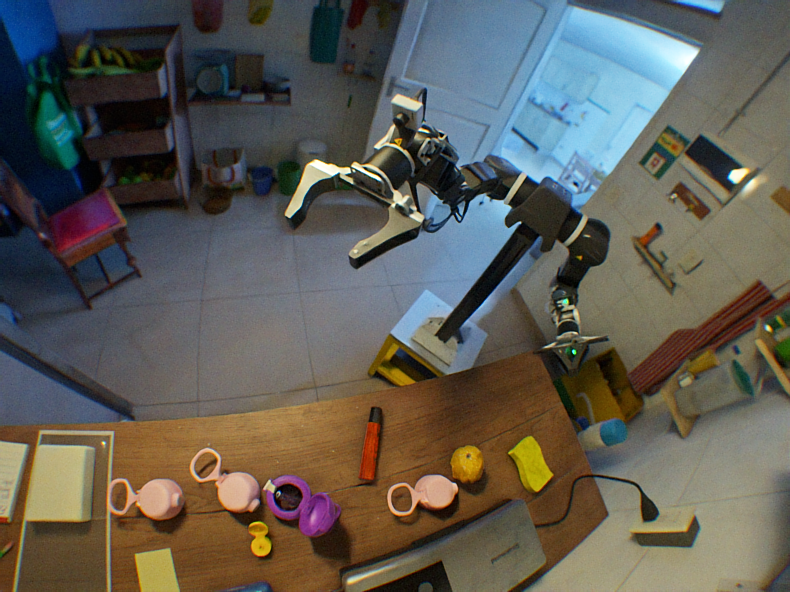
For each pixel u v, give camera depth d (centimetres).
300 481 38.1
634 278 128.4
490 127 206.0
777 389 40.5
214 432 40.7
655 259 112.6
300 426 46.2
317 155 209.4
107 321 117.3
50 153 93.4
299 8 133.1
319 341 153.2
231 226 184.6
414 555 31.9
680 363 98.6
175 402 109.5
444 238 240.8
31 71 69.5
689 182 92.7
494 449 52.5
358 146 241.2
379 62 181.4
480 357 175.9
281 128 204.2
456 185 48.0
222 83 138.2
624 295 135.0
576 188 332.3
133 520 27.1
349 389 141.5
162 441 36.4
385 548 36.7
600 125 441.4
